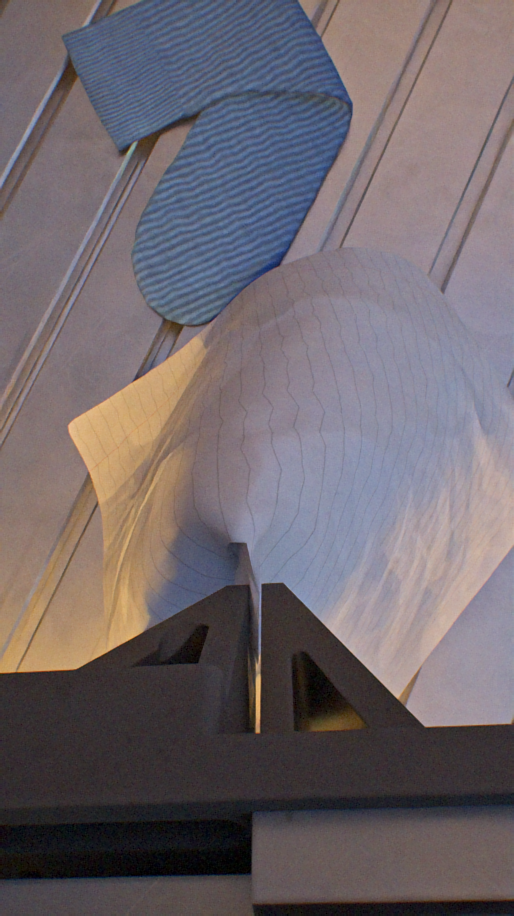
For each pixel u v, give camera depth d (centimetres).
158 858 7.3
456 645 29.2
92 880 6.8
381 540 18.7
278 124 33.2
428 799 6.4
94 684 7.7
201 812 6.6
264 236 32.2
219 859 7.3
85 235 33.1
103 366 32.0
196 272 32.1
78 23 35.1
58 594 30.3
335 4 36.1
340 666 10.6
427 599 24.5
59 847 7.3
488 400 25.7
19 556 30.6
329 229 33.0
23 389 33.2
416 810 6.5
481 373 26.1
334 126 33.0
